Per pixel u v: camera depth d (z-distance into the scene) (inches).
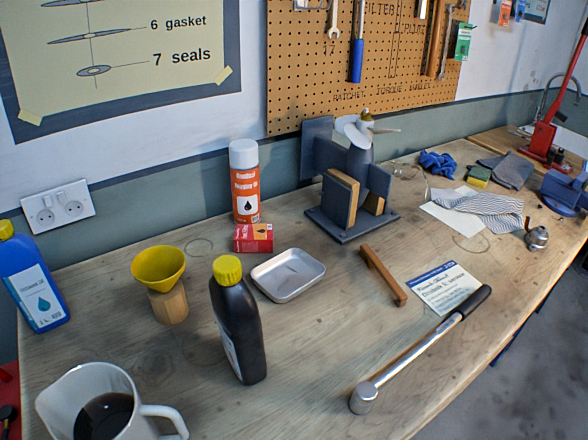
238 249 29.98
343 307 25.57
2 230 17.27
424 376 20.62
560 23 61.42
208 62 27.42
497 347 22.19
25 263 18.85
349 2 30.80
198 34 25.73
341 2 30.34
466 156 49.05
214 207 34.97
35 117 21.40
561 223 35.22
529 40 56.07
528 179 44.02
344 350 22.43
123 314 24.00
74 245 27.92
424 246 31.63
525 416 48.55
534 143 49.78
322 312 25.15
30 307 20.10
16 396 22.94
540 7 53.27
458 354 21.90
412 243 31.97
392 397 19.49
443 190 40.05
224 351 22.07
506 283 27.48
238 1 26.07
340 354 22.17
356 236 32.12
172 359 21.25
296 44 30.16
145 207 30.52
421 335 23.38
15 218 23.59
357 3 31.33
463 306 23.84
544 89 70.43
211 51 27.07
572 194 35.67
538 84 67.04
